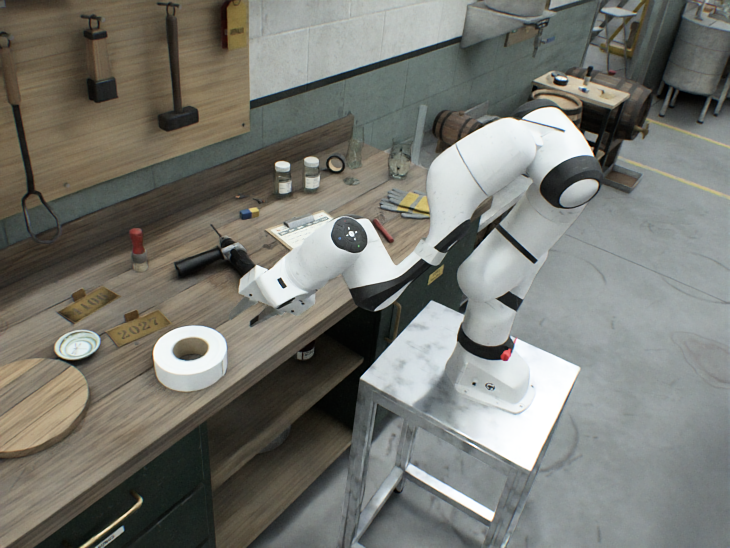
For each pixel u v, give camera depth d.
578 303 3.259
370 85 2.556
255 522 1.937
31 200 1.535
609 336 3.059
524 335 2.996
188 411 1.301
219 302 1.601
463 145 1.030
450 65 3.041
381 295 1.092
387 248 1.894
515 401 1.446
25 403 1.245
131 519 1.315
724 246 3.931
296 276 1.078
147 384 1.350
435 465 2.318
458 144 1.041
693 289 3.483
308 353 2.009
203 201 2.011
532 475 1.803
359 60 2.425
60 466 1.159
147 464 1.281
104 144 1.640
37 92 1.431
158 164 1.840
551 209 1.156
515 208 1.231
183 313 1.553
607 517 2.207
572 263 3.576
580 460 2.409
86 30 1.424
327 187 2.180
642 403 2.700
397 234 1.968
